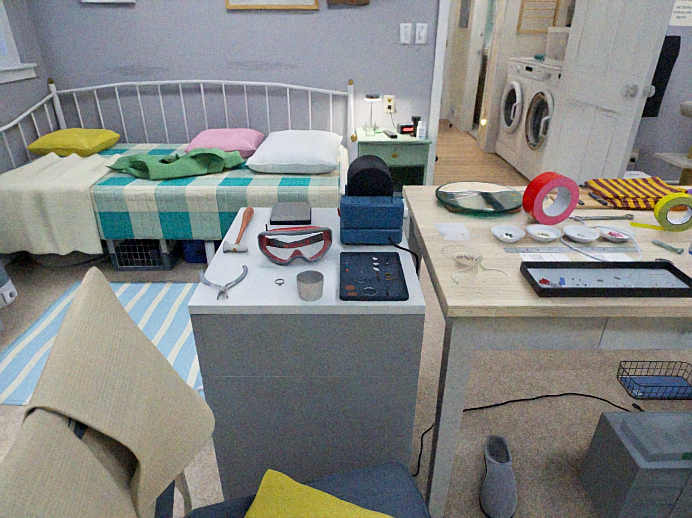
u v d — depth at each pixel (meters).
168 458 0.556
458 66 6.007
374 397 0.937
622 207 1.267
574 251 1.034
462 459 1.430
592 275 0.920
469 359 0.918
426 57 2.889
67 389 0.428
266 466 1.031
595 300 0.851
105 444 0.460
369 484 0.844
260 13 2.770
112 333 0.526
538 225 1.119
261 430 0.979
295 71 2.922
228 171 2.467
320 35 2.828
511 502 1.254
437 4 2.754
